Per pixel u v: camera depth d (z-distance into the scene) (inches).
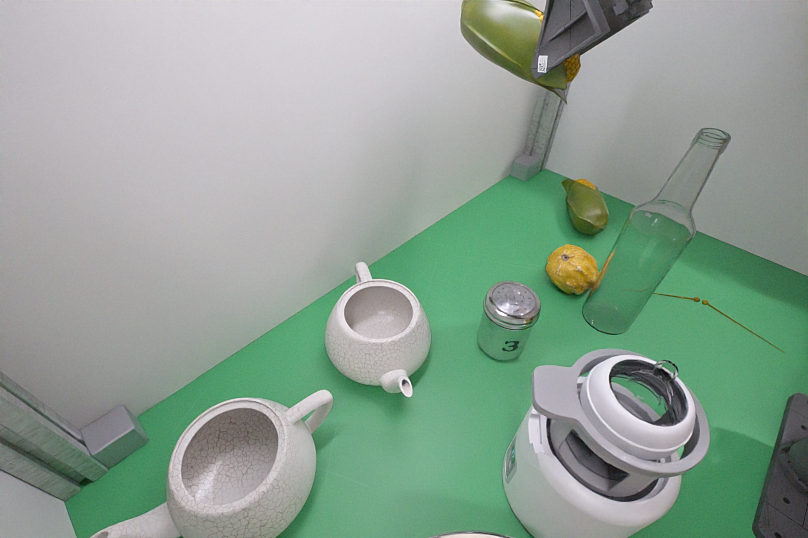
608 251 25.39
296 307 21.07
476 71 22.05
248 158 14.70
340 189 19.00
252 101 13.72
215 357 18.62
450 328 20.73
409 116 19.93
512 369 18.99
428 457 15.98
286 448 13.07
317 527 14.17
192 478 14.68
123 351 14.98
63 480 14.13
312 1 13.47
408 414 17.29
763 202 23.72
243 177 14.94
